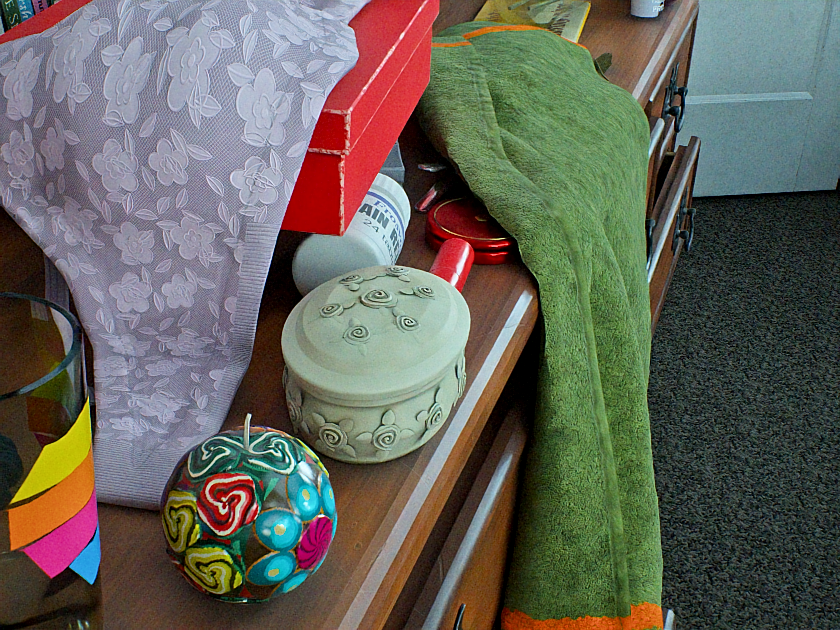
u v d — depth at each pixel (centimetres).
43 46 49.9
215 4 49.7
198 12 49.1
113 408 48.1
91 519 33.6
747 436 200.4
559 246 61.3
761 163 282.0
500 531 61.0
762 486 188.6
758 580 169.7
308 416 45.5
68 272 51.5
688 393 211.3
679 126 123.1
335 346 44.9
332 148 51.2
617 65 90.9
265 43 49.2
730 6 261.3
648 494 68.8
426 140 76.2
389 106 60.7
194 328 51.1
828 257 260.2
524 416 62.0
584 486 61.8
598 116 77.9
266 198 49.4
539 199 63.0
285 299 57.6
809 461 194.8
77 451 31.8
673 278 249.2
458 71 76.2
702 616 163.0
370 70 55.1
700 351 223.9
